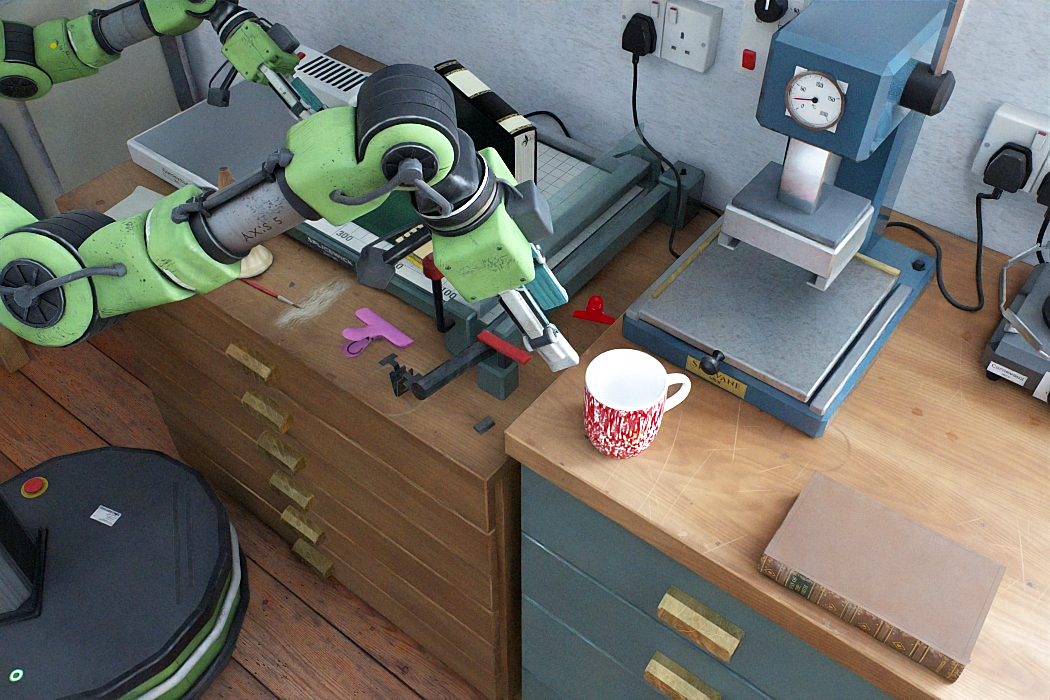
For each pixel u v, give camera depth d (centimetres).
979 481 97.4
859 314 105.2
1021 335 103.8
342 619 184.1
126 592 159.4
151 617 156.2
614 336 112.0
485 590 135.7
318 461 148.0
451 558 136.8
